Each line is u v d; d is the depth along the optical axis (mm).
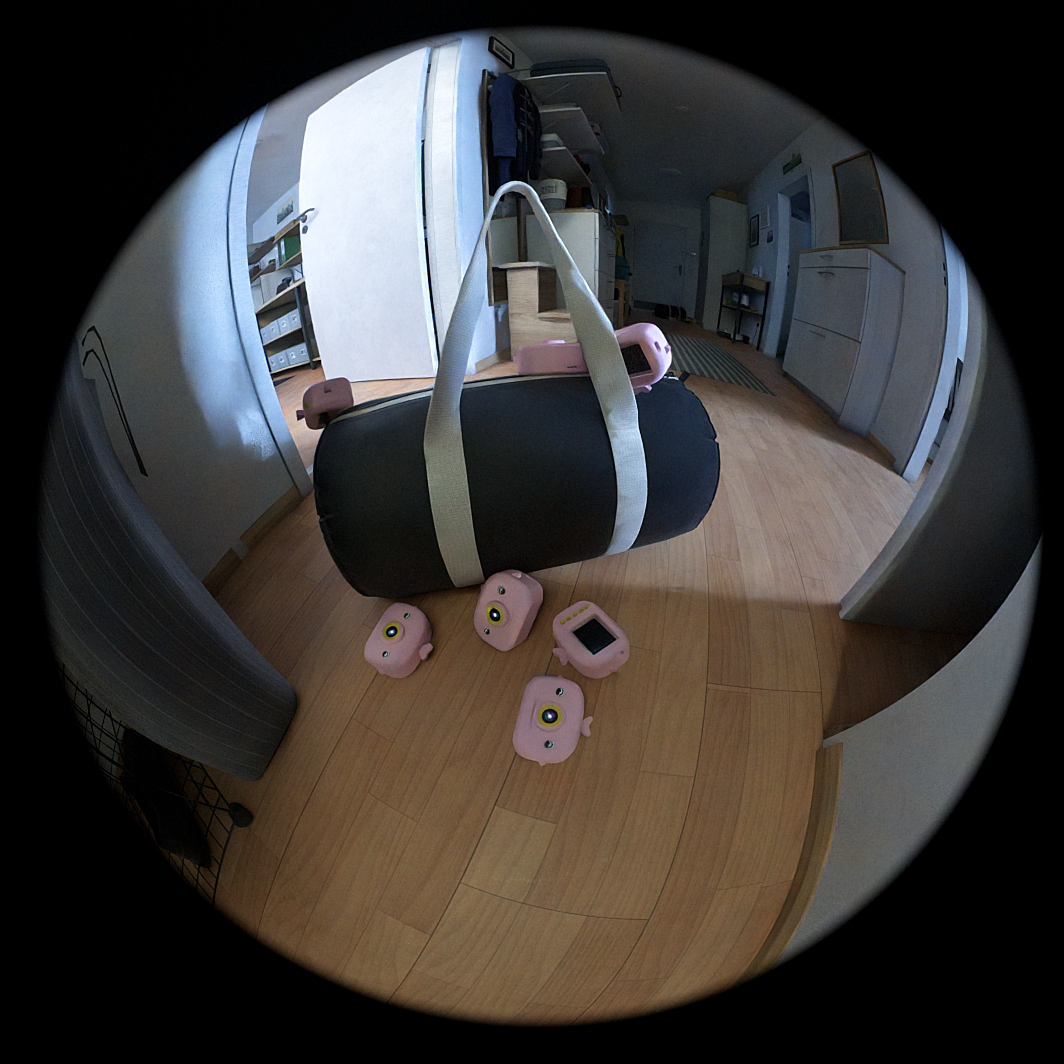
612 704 301
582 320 251
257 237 1519
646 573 435
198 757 105
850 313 694
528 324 1213
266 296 1799
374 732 269
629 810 211
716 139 821
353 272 912
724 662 323
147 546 104
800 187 711
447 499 284
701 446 334
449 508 286
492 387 318
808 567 419
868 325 614
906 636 265
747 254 2351
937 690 69
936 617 218
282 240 1422
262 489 490
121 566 71
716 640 347
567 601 406
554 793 231
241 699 184
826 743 202
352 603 399
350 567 295
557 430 302
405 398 310
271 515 516
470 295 211
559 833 198
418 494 277
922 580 211
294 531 517
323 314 1099
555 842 190
